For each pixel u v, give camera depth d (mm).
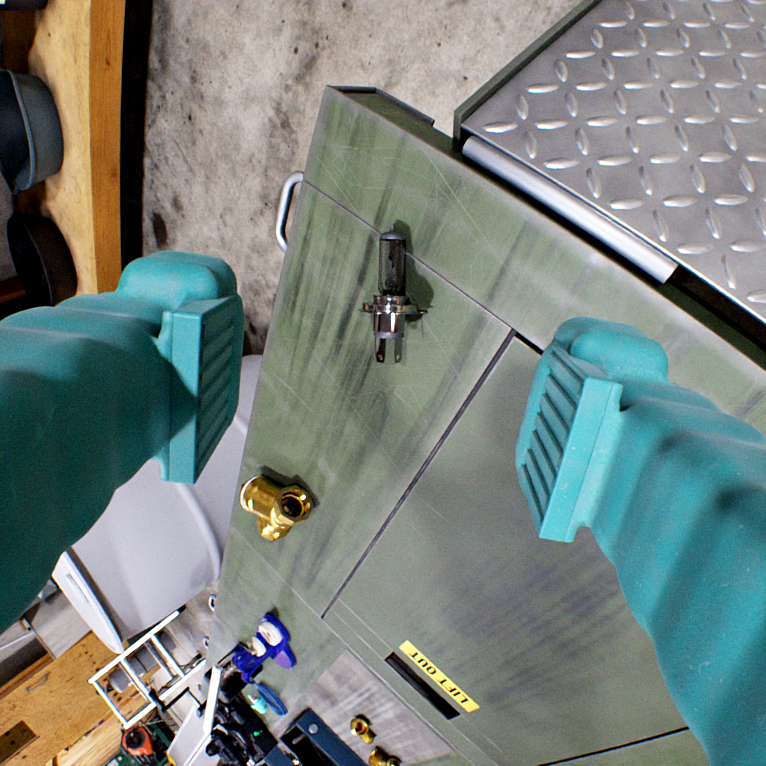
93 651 3883
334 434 475
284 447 541
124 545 929
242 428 1162
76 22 995
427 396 382
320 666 767
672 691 61
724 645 54
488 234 296
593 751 445
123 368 84
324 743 864
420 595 504
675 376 263
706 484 67
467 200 294
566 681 425
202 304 105
